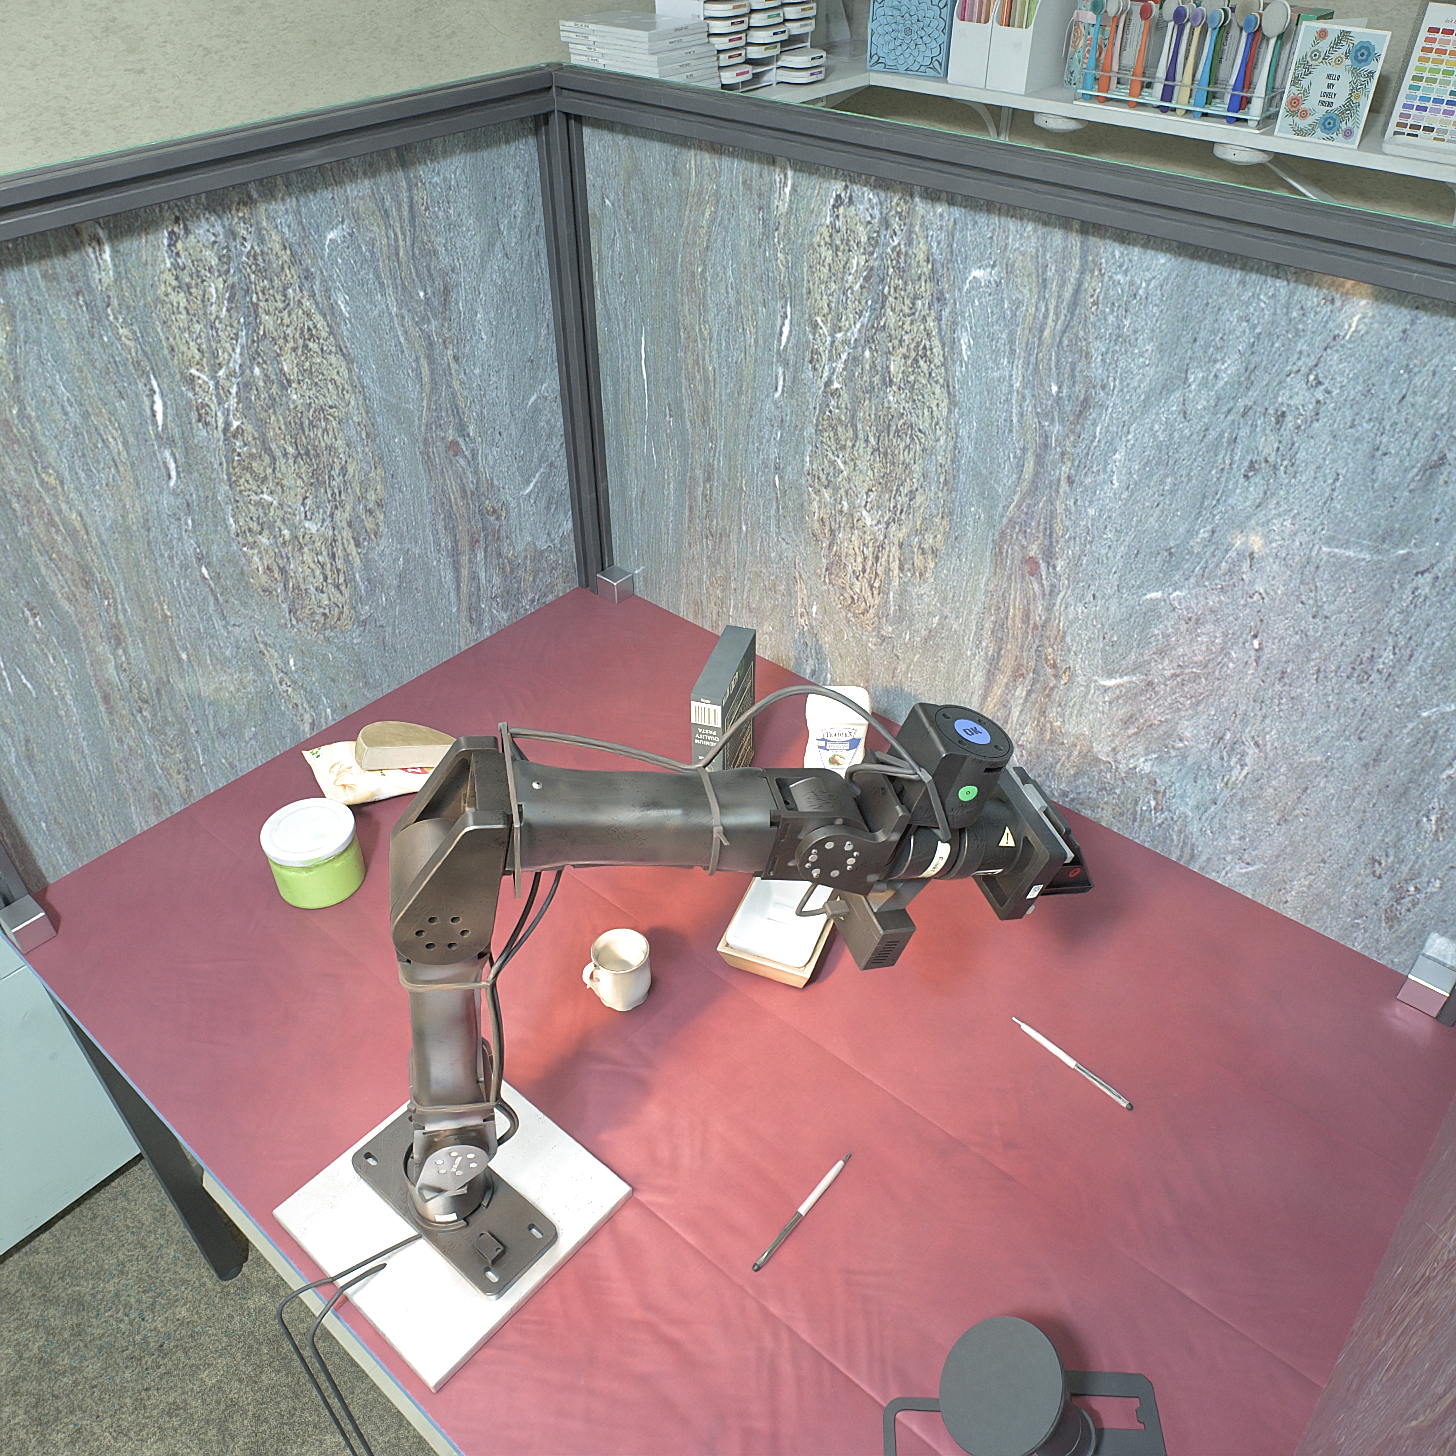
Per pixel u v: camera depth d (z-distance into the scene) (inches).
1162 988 46.29
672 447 60.16
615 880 50.86
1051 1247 38.16
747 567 60.86
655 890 50.41
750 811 29.61
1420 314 35.18
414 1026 31.83
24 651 45.61
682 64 69.73
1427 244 32.85
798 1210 38.93
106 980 46.65
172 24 59.78
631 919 49.14
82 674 47.86
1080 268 41.48
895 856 31.78
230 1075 43.25
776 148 45.50
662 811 29.03
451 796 30.26
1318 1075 43.15
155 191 40.74
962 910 49.49
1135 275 40.32
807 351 51.38
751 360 53.77
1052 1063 43.62
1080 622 48.87
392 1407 63.02
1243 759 46.88
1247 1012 45.37
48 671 46.69
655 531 64.38
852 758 52.92
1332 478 39.27
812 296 49.76
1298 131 67.29
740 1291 37.09
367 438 53.64
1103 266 40.90
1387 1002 45.70
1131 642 47.70
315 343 49.64
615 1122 41.77
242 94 63.93
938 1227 38.71
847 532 55.05
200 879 50.92
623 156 52.83
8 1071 62.34
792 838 30.13
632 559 66.97
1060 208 39.32
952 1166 40.41
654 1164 40.50
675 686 61.56
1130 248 39.98
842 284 48.46
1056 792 54.35
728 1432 33.90
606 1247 38.21
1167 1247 38.13
